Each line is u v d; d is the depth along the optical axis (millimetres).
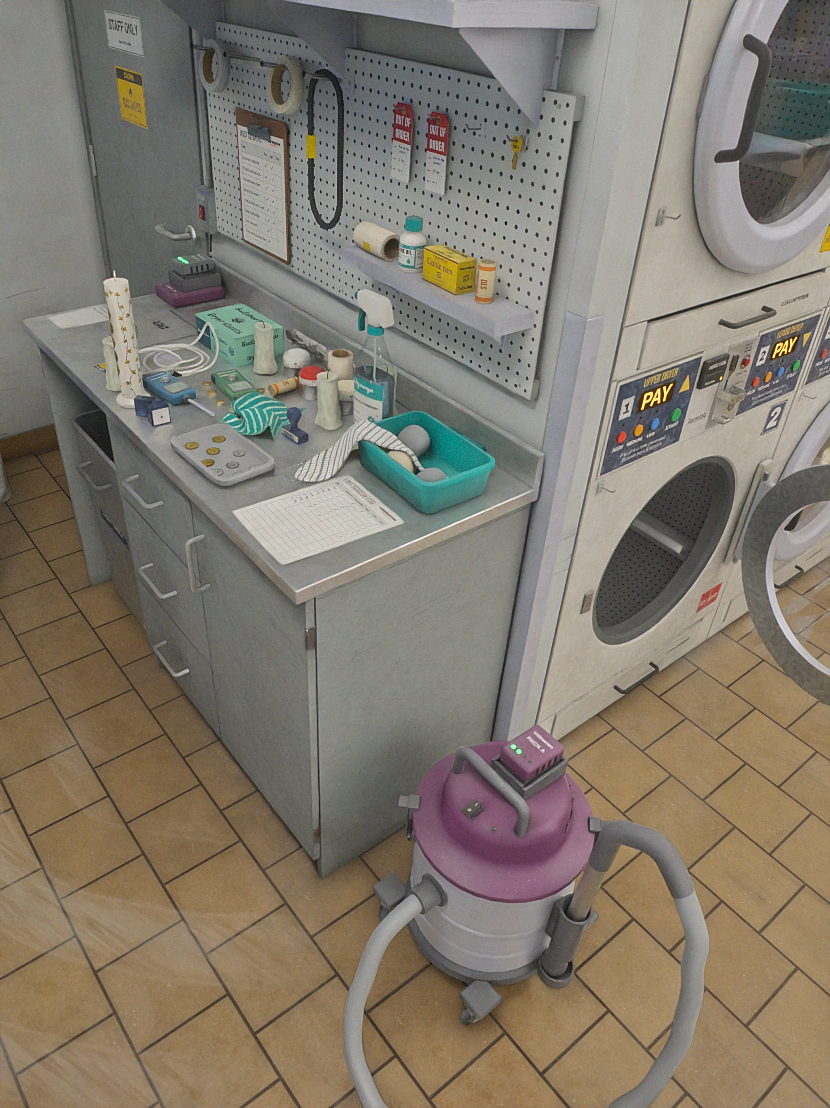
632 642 2243
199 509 1620
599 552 1850
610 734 2300
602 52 1191
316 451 1676
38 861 1887
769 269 1628
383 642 1569
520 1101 1549
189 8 1865
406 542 1446
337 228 1822
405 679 1685
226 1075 1555
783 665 2239
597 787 2153
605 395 1545
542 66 1245
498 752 1591
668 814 2096
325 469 1606
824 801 2153
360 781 1780
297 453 1666
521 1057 1613
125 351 1711
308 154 1730
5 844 1916
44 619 2535
